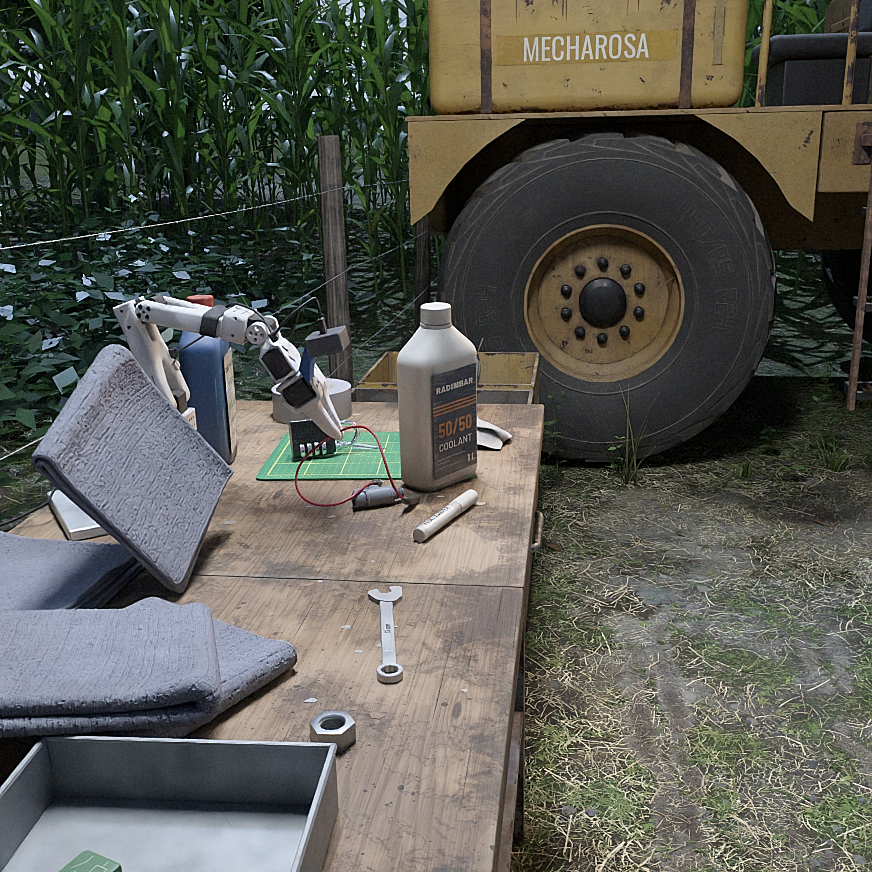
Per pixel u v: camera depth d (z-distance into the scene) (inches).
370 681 31.66
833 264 219.71
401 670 31.74
